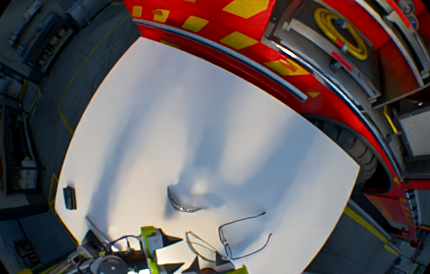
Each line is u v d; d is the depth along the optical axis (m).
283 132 0.423
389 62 0.291
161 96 0.441
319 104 0.591
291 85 0.618
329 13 0.404
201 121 0.429
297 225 0.379
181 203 0.395
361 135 0.499
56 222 1.077
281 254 0.363
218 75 0.451
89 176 0.403
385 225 1.414
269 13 0.345
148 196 0.397
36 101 1.396
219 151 0.416
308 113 0.710
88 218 0.374
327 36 0.385
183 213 0.390
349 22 0.418
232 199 0.396
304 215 0.384
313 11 0.433
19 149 0.901
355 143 0.660
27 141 1.067
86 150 0.417
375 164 0.655
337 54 0.362
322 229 0.372
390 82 0.294
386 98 0.319
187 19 0.566
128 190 0.398
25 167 0.763
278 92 0.720
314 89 0.535
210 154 0.415
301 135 0.422
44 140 1.269
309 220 0.380
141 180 0.404
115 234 0.372
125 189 0.399
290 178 0.403
